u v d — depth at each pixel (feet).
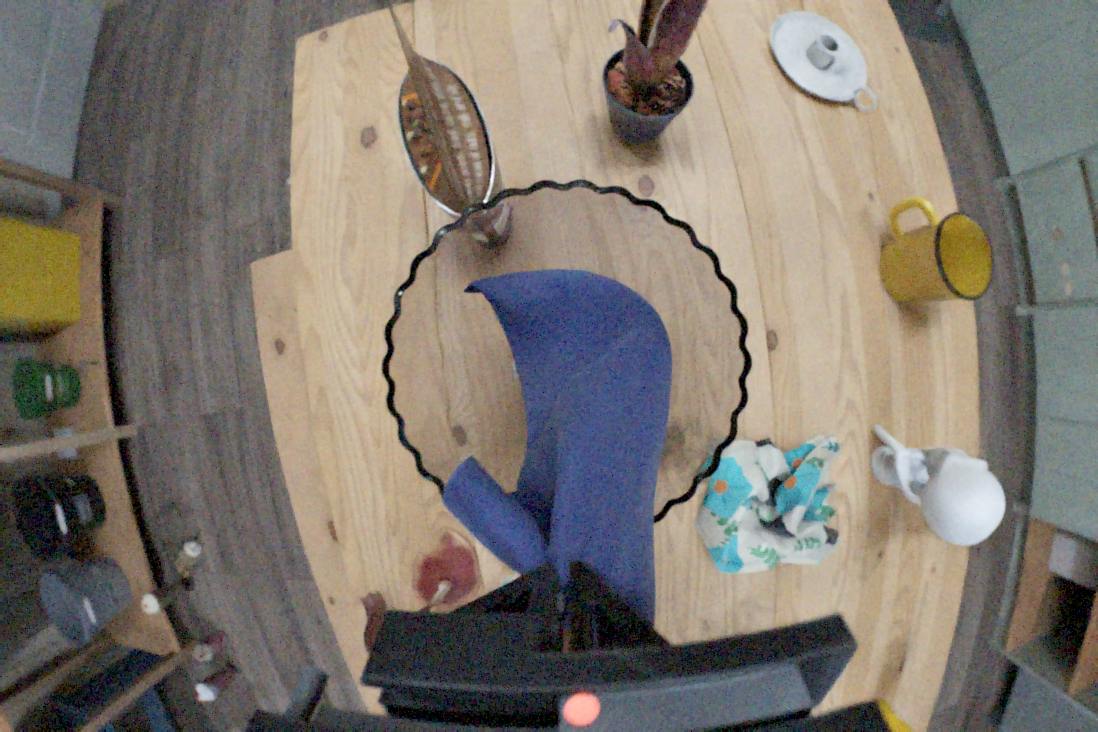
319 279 1.276
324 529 2.356
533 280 0.828
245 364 3.823
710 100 1.190
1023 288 3.322
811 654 0.171
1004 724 3.277
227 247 3.771
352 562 1.323
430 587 1.312
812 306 1.212
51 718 2.613
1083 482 2.560
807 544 1.166
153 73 3.714
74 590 2.875
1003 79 2.720
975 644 3.630
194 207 3.770
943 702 3.691
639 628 0.292
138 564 3.634
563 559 0.372
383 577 1.320
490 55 1.213
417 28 1.216
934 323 1.190
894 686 1.265
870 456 1.226
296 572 3.923
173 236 3.800
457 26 1.210
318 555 2.369
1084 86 1.928
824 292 1.208
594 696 0.183
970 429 1.200
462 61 1.218
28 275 2.781
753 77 1.177
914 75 1.133
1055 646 2.969
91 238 3.449
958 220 0.921
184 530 3.985
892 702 1.270
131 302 3.871
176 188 3.770
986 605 3.598
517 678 0.190
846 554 1.247
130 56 3.717
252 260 3.764
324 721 0.183
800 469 1.162
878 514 1.235
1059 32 1.949
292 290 2.286
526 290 0.820
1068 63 1.988
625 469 0.492
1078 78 1.953
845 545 1.246
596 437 0.492
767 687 0.168
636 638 0.283
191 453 3.917
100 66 3.747
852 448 1.228
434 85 0.789
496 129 1.227
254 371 3.821
